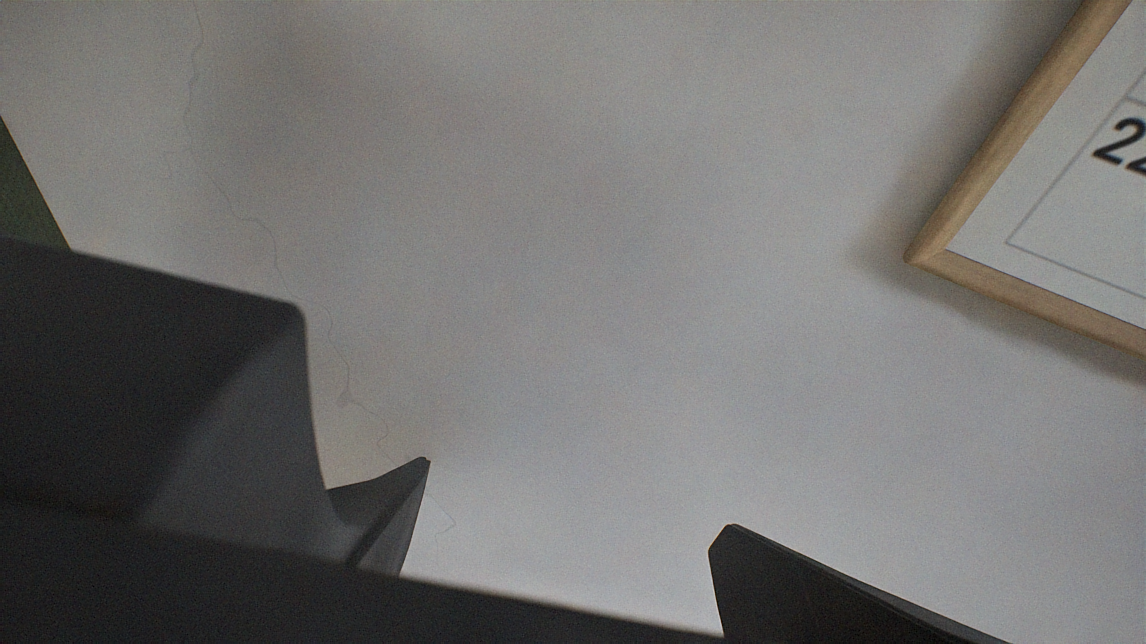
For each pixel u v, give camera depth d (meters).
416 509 0.116
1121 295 0.158
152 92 0.240
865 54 0.156
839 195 0.175
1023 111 0.142
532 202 0.208
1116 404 0.178
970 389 0.190
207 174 0.252
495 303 0.235
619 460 0.254
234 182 0.249
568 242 0.211
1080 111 0.142
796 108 0.167
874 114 0.162
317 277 0.260
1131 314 0.159
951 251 0.166
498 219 0.216
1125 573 0.203
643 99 0.180
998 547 0.214
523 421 0.262
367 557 0.062
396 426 0.291
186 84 0.232
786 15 0.158
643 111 0.181
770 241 0.188
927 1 0.147
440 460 0.293
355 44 0.201
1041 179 0.151
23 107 0.268
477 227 0.221
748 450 0.230
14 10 0.242
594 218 0.204
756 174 0.180
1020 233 0.159
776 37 0.161
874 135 0.164
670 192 0.191
